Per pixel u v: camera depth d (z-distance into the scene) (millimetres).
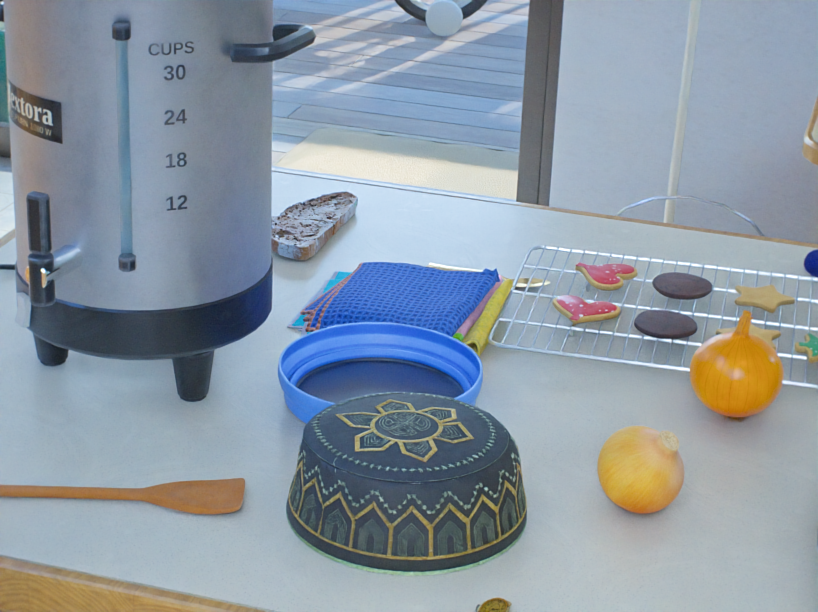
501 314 1753
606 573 1363
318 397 1604
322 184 2115
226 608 1300
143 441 1525
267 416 1575
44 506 1421
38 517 1406
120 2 1420
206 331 1553
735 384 1553
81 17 1429
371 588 1331
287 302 1800
